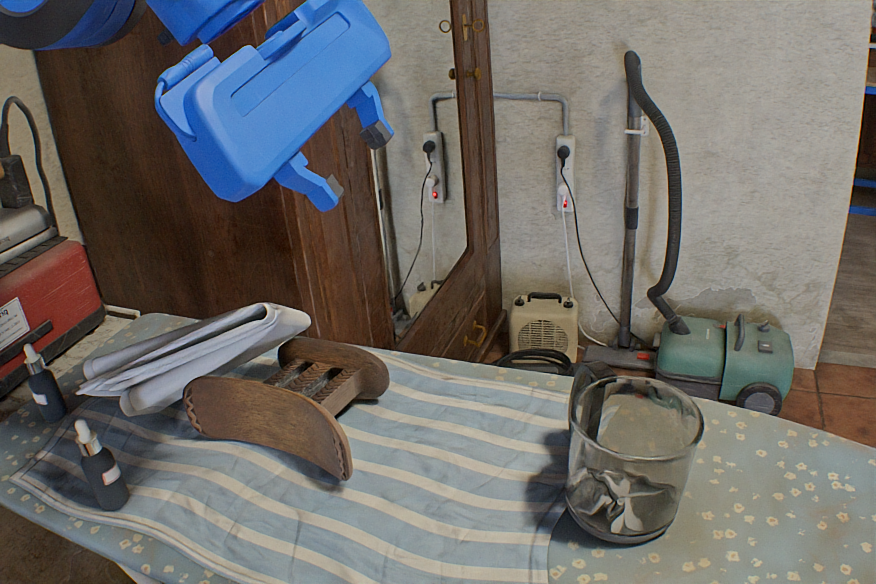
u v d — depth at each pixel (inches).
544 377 28.90
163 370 25.48
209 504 23.60
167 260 49.40
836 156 68.13
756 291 79.40
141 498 23.98
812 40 63.67
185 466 25.55
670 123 74.42
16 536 47.86
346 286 49.46
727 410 25.53
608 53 73.43
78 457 26.28
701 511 21.14
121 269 52.07
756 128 70.62
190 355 24.69
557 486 23.02
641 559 19.76
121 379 24.73
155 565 21.08
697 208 77.74
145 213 48.03
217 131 15.10
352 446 25.99
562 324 83.38
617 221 82.54
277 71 16.94
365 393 27.78
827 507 20.24
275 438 25.73
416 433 26.37
